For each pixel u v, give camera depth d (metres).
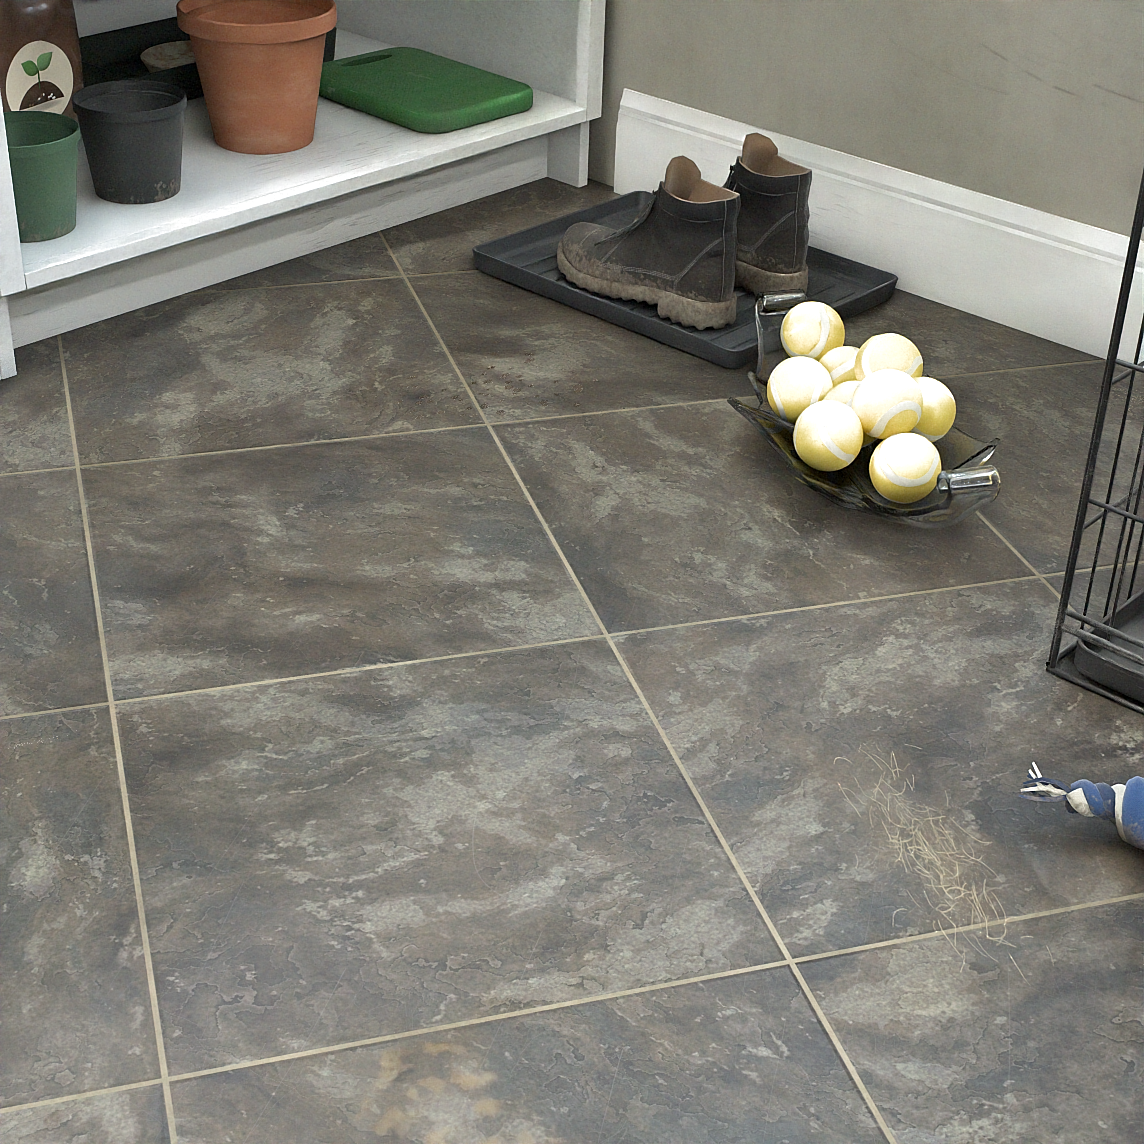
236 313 2.141
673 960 1.238
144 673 1.508
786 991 1.216
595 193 2.528
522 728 1.459
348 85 2.426
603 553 1.696
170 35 2.608
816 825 1.366
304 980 1.211
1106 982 1.233
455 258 2.308
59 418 1.897
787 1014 1.198
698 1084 1.144
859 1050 1.173
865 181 2.249
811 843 1.348
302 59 2.210
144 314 2.130
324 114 2.408
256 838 1.334
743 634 1.586
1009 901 1.300
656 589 1.645
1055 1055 1.174
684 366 2.053
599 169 2.560
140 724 1.448
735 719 1.478
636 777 1.409
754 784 1.406
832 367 1.883
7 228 1.882
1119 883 1.320
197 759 1.412
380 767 1.410
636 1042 1.173
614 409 1.954
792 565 1.688
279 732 1.445
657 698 1.500
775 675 1.534
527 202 2.489
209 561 1.663
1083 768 1.436
